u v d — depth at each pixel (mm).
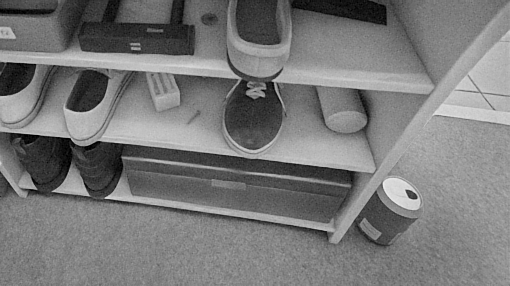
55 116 659
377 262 740
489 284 733
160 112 649
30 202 859
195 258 754
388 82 430
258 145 549
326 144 586
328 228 723
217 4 554
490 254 761
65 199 858
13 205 857
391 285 718
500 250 767
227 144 596
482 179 849
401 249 755
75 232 805
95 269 752
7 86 675
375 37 483
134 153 683
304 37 491
